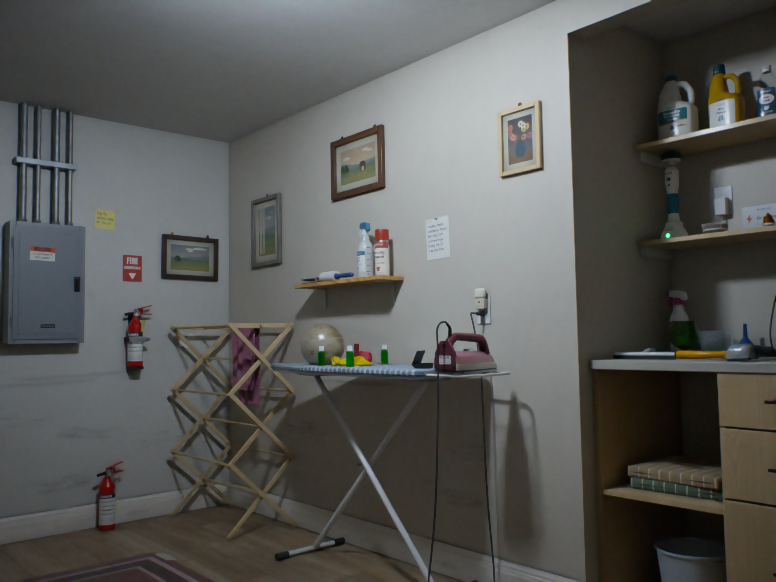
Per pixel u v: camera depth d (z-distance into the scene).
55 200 3.791
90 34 2.920
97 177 3.999
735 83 2.735
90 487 3.873
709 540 2.633
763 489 2.146
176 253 4.271
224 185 4.517
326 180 3.752
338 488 3.591
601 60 2.790
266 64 3.268
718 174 2.911
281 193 4.074
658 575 2.797
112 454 3.961
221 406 4.411
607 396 2.640
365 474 3.108
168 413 4.186
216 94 3.655
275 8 2.717
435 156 3.147
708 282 2.927
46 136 3.835
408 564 3.156
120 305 4.040
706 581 2.434
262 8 2.715
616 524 2.627
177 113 3.950
